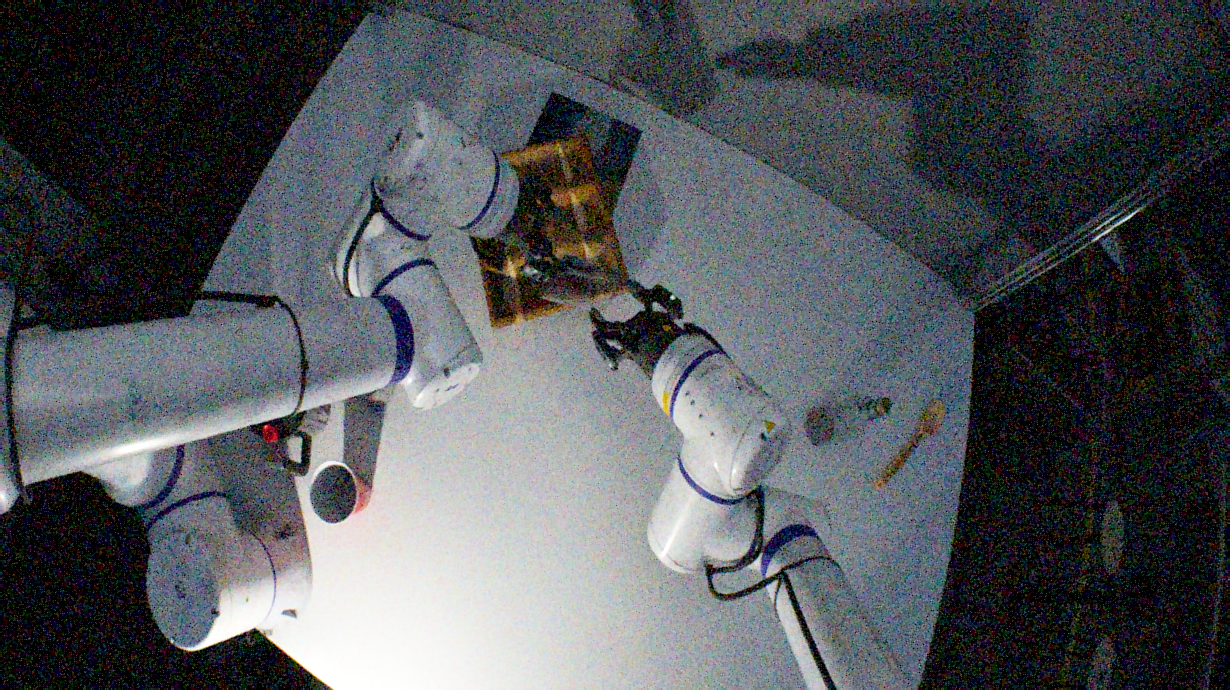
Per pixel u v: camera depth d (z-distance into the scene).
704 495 0.517
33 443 0.180
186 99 2.099
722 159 1.061
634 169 1.044
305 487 0.830
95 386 0.221
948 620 1.431
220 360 0.308
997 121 0.613
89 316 1.575
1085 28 0.375
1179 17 0.218
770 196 1.038
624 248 0.987
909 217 0.929
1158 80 0.305
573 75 1.118
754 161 1.064
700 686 0.742
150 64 2.197
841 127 0.862
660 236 0.998
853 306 0.965
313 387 0.386
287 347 0.362
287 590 0.708
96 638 1.305
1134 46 0.316
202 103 2.088
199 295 0.338
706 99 1.004
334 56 2.158
